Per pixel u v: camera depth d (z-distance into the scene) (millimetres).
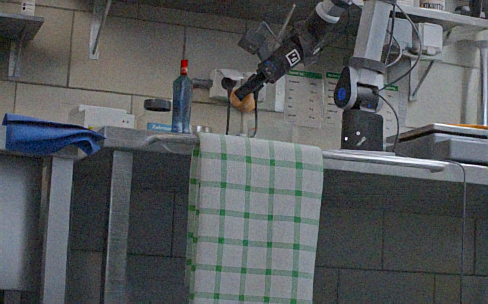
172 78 2720
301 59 2385
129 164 1958
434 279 2911
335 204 2744
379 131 2192
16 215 1908
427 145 2319
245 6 2683
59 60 2624
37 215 1941
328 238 2813
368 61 2199
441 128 2316
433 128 2311
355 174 2122
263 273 1908
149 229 2650
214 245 1882
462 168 2160
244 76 2738
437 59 2742
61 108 2611
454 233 2946
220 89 2711
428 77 2979
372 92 2215
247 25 2811
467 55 3034
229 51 2783
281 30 2686
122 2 2699
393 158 2119
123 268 1930
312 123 2833
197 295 1861
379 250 2860
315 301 2778
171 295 2648
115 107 2659
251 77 2400
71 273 2569
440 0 2886
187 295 2662
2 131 1860
